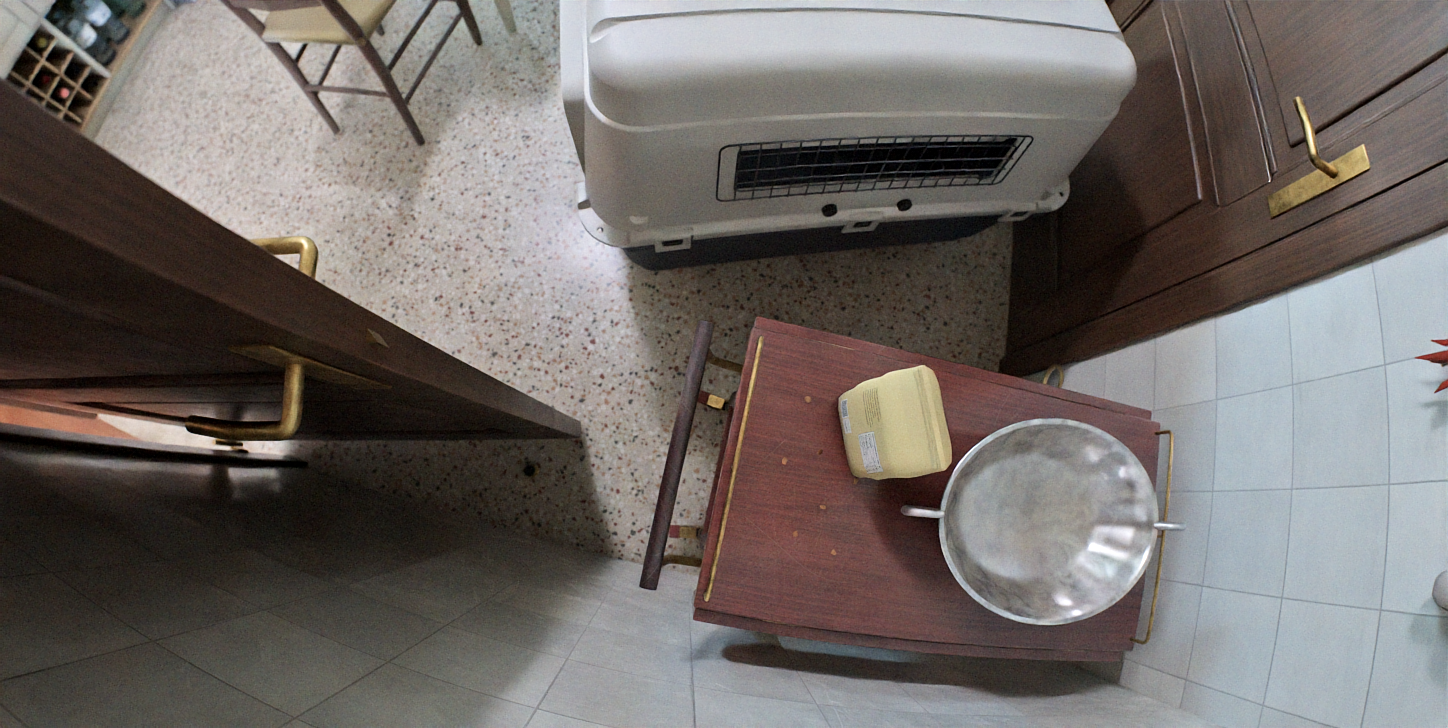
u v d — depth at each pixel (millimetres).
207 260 221
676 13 683
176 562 427
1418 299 418
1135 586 702
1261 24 693
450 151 1500
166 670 260
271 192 1417
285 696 309
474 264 1437
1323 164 546
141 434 1209
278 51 1118
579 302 1444
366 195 1446
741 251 1235
